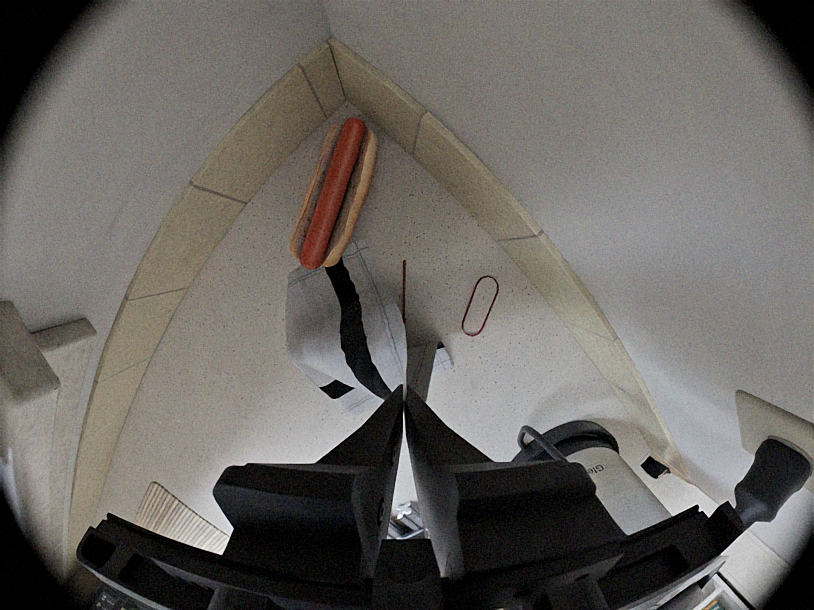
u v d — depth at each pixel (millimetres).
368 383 146
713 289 78
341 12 107
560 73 68
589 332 231
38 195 54
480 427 294
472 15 68
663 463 824
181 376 254
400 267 255
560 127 90
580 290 186
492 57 82
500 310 271
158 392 255
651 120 56
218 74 101
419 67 118
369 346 156
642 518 169
